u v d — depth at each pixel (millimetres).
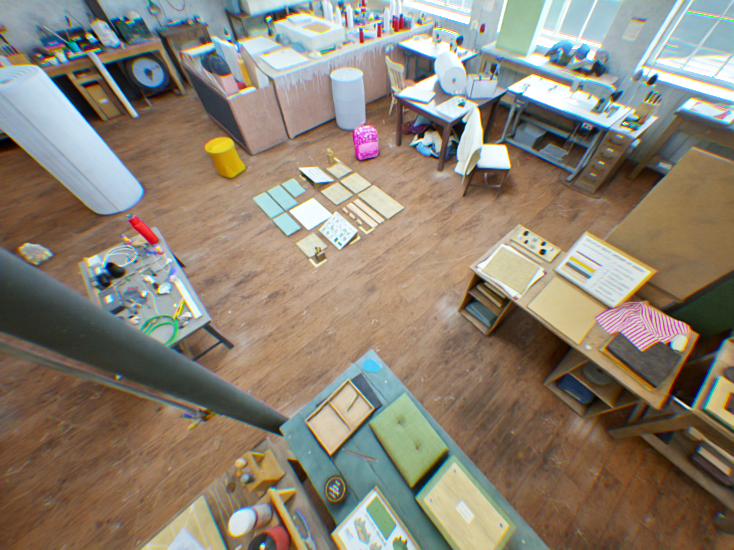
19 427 2310
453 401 2356
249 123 4054
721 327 2277
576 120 3528
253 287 3021
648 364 1672
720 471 1892
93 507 2012
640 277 1862
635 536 1873
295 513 1324
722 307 2199
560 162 4011
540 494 2003
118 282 2406
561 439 2187
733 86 3260
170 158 4372
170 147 4541
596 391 2007
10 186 4065
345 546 1101
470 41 4870
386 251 3260
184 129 4838
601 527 1899
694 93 3309
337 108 4480
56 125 2902
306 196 3817
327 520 1947
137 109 5266
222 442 2221
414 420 1501
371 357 1769
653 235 1755
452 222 3495
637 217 1767
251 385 2458
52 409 2382
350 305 2877
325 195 3802
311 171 3995
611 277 1949
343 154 4339
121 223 3601
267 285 3032
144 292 2317
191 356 2390
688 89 3327
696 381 2403
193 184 4008
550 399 2347
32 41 4450
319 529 1296
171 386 862
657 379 1624
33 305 507
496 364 2517
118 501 2029
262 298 2944
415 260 3179
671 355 1699
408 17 4780
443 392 2395
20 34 4343
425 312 2816
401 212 3611
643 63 3664
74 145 3072
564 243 3273
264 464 1420
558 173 3982
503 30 4175
